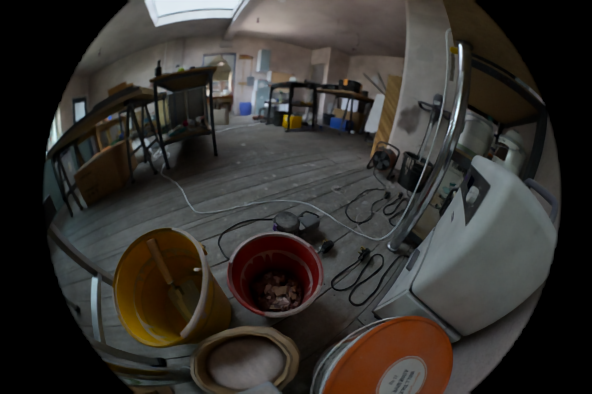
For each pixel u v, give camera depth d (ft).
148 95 2.081
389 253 1.830
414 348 0.368
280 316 0.697
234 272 0.971
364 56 11.014
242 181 2.995
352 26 5.697
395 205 2.818
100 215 1.237
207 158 3.870
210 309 0.619
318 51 11.899
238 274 1.040
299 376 0.616
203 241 1.699
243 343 0.507
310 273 1.189
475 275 0.323
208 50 7.184
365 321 1.085
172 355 0.428
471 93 1.010
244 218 2.163
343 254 1.812
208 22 4.102
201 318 0.498
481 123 0.706
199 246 0.803
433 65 1.974
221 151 4.370
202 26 4.327
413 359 0.303
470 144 0.940
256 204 2.455
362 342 0.478
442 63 1.706
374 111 6.662
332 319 1.129
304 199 2.701
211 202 2.353
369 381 0.269
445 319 0.437
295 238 1.253
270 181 3.087
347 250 1.867
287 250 1.337
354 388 0.248
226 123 8.312
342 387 0.265
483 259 0.295
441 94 2.260
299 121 7.439
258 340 0.540
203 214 2.095
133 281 0.521
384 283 1.451
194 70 2.211
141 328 0.276
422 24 1.280
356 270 1.620
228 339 0.507
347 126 8.965
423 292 0.616
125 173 2.399
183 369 0.321
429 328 0.445
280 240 1.282
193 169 3.275
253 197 2.599
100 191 1.539
